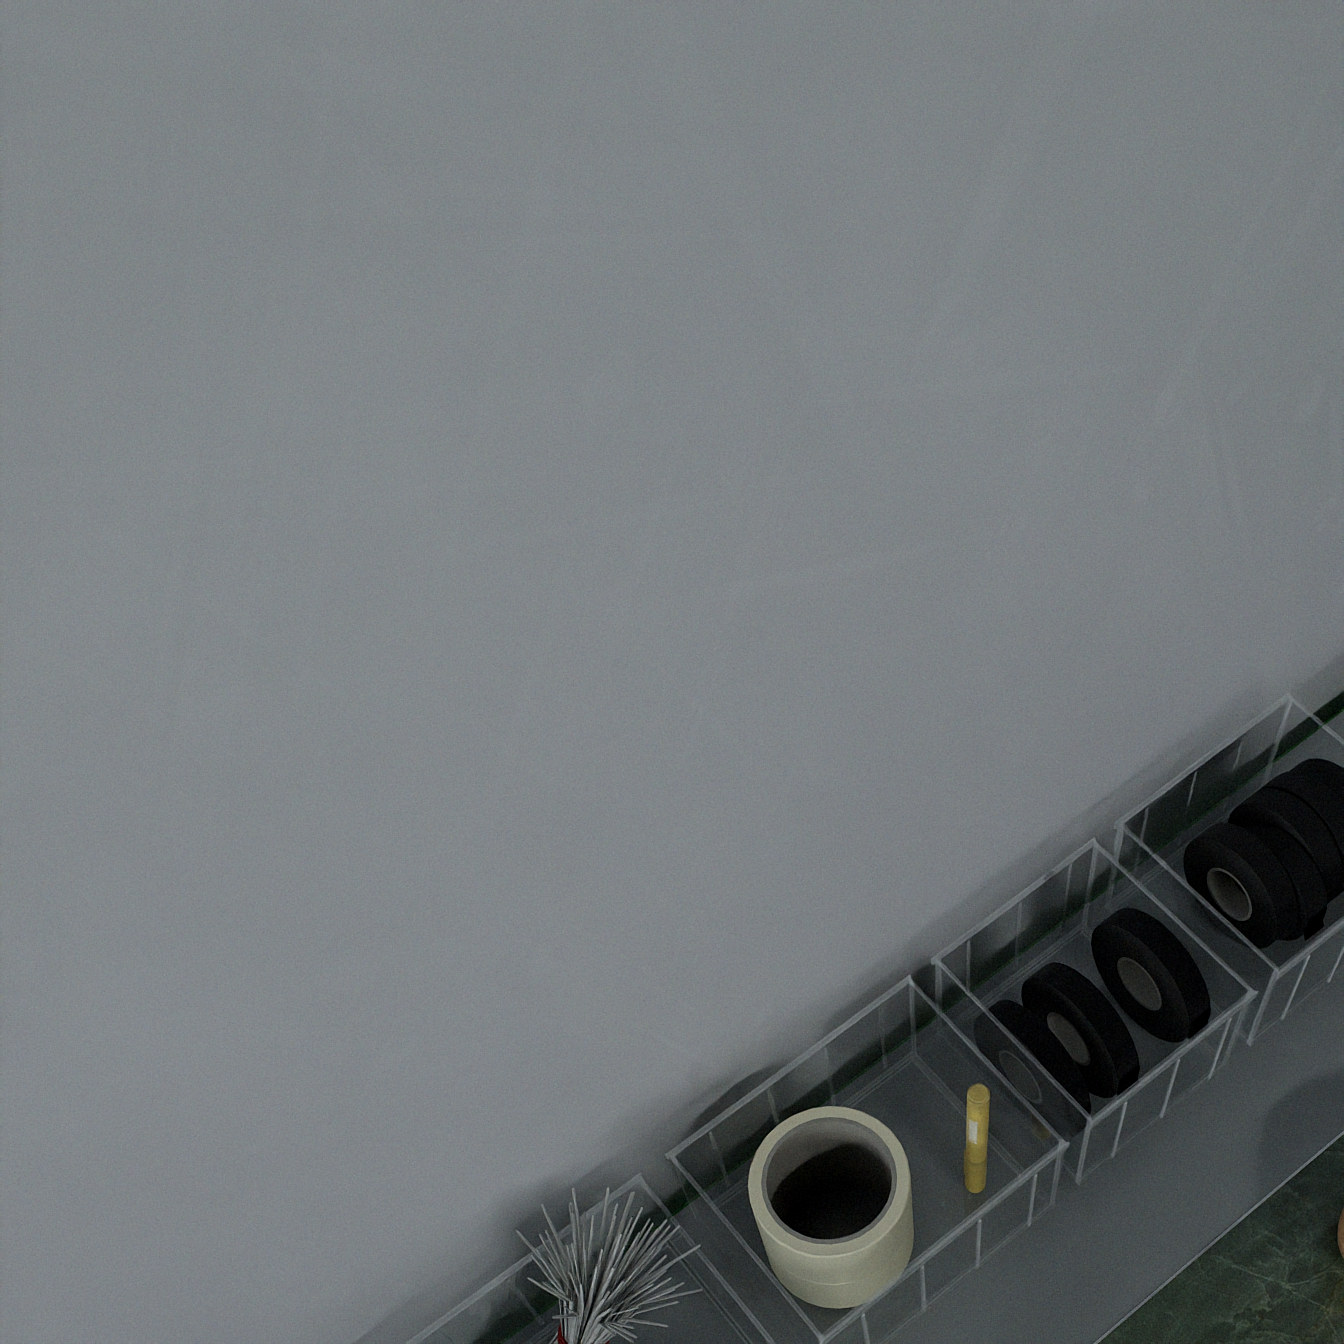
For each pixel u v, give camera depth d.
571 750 0.649
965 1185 1.005
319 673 0.539
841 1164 0.983
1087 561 0.819
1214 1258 0.991
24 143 0.388
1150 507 0.824
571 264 0.497
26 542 0.448
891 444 0.651
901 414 0.643
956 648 0.791
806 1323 0.977
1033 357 0.675
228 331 0.443
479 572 0.553
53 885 0.532
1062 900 1.123
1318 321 0.812
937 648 0.779
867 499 0.664
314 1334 0.850
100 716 0.498
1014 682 0.855
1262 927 1.043
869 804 0.841
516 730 0.619
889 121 0.542
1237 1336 0.969
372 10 0.416
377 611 0.536
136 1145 0.648
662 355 0.542
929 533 0.710
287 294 0.447
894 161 0.555
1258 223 0.721
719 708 0.695
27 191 0.394
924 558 0.720
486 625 0.572
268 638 0.516
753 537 0.633
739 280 0.543
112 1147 0.640
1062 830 1.036
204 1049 0.633
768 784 0.762
